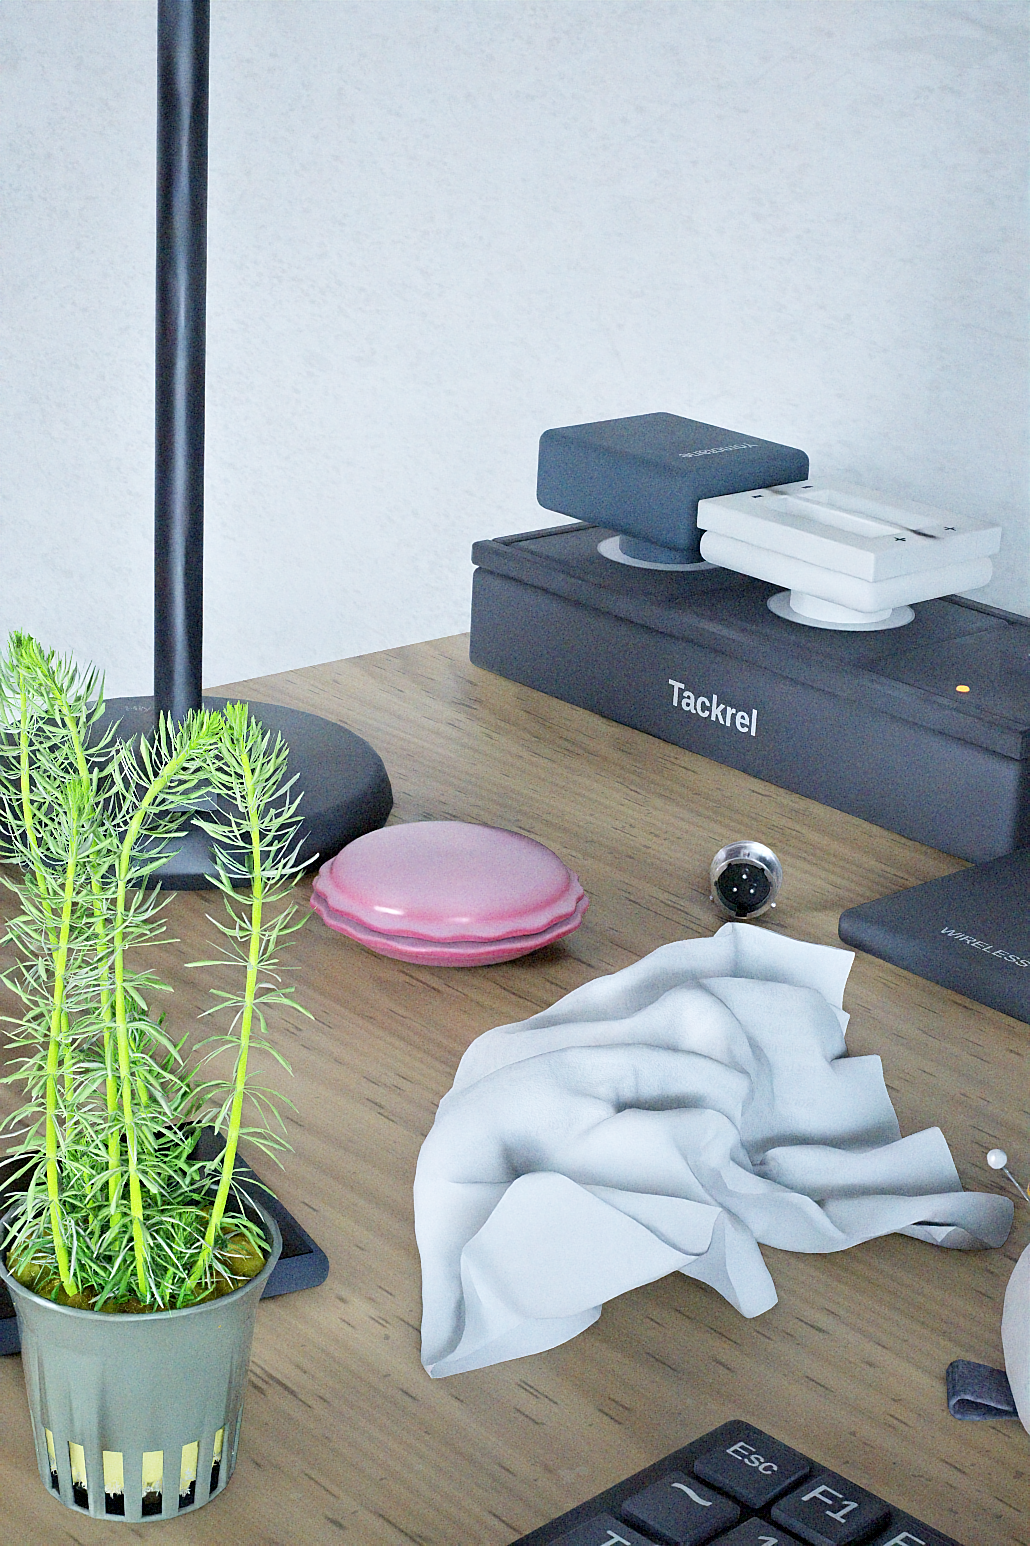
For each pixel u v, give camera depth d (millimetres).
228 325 1356
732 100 1074
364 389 1284
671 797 887
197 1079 680
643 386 1143
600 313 1154
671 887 814
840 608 912
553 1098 591
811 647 888
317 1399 548
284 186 1301
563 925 752
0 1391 545
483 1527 511
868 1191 631
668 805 880
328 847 806
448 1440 537
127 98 1384
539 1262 554
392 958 756
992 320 998
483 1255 556
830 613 913
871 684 857
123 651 1488
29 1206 476
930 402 1028
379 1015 720
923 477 1038
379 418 1280
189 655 826
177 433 801
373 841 770
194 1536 503
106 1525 505
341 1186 632
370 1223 617
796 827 866
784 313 1075
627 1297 592
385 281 1257
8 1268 499
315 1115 665
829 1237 599
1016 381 995
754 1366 568
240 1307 495
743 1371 566
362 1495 518
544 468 980
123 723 869
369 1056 697
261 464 1358
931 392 1027
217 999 725
